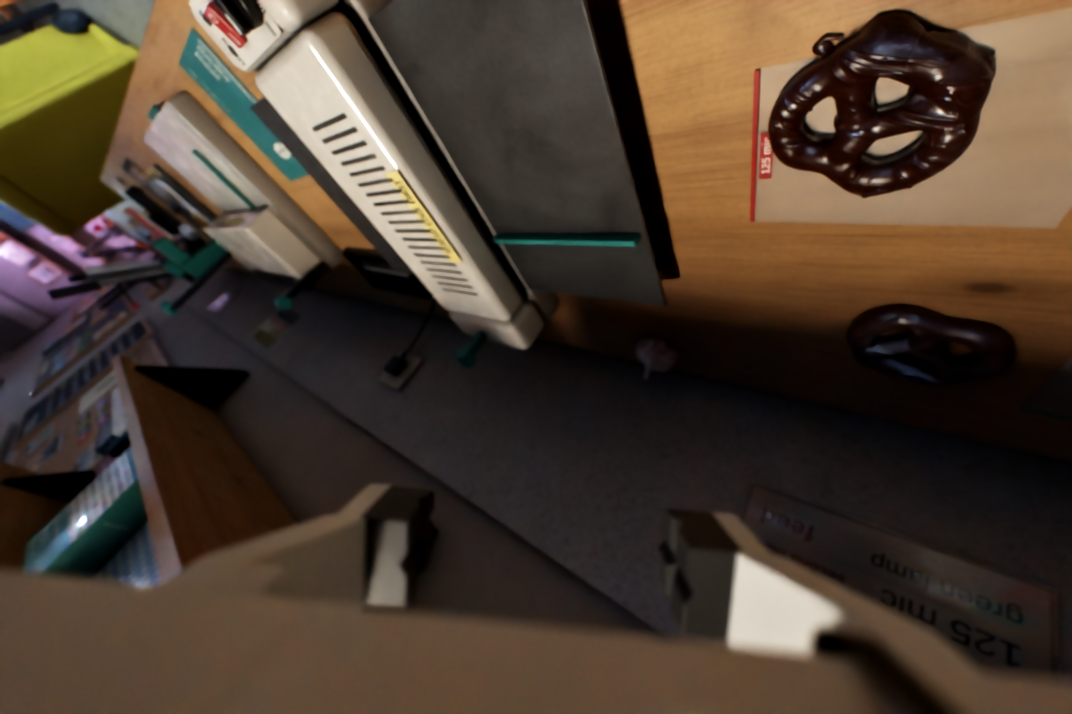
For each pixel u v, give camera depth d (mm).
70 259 4684
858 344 328
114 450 694
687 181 313
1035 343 271
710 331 444
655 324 490
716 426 480
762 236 317
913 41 180
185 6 483
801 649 59
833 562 356
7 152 2383
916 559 335
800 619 59
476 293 464
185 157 843
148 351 1824
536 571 479
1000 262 245
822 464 408
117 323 2620
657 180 327
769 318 382
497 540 525
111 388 1700
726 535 74
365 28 306
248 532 548
